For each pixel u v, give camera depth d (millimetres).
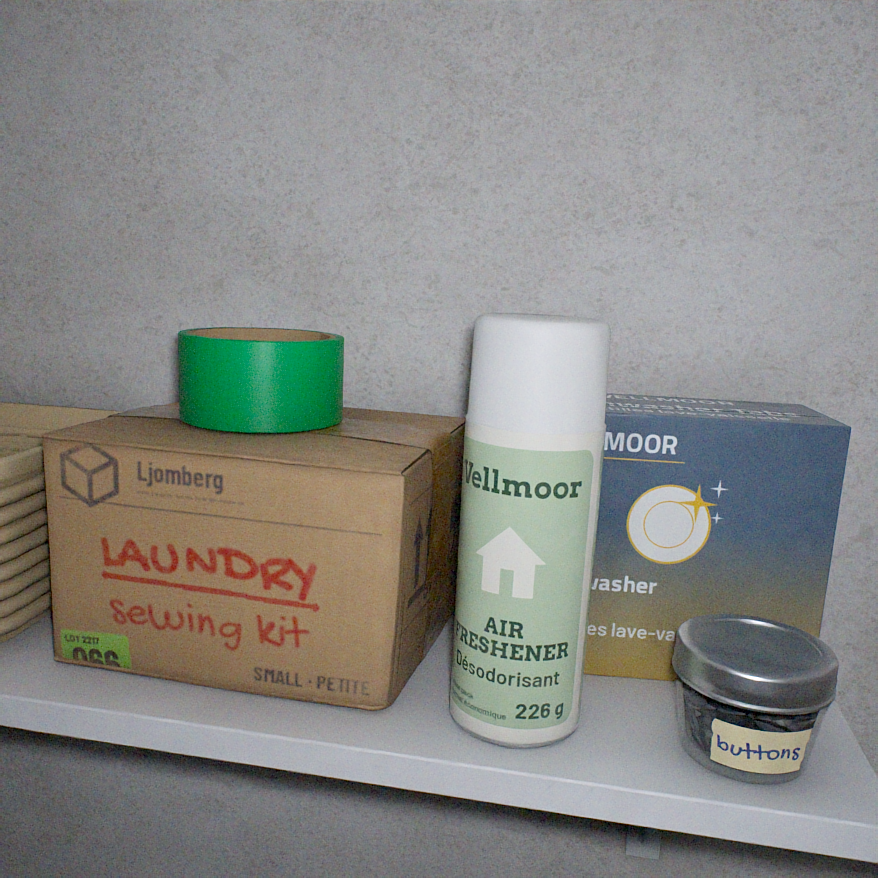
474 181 543
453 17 526
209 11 552
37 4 573
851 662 560
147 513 423
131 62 569
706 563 455
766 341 530
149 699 424
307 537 407
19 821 717
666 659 467
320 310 579
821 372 528
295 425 447
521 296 552
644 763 390
